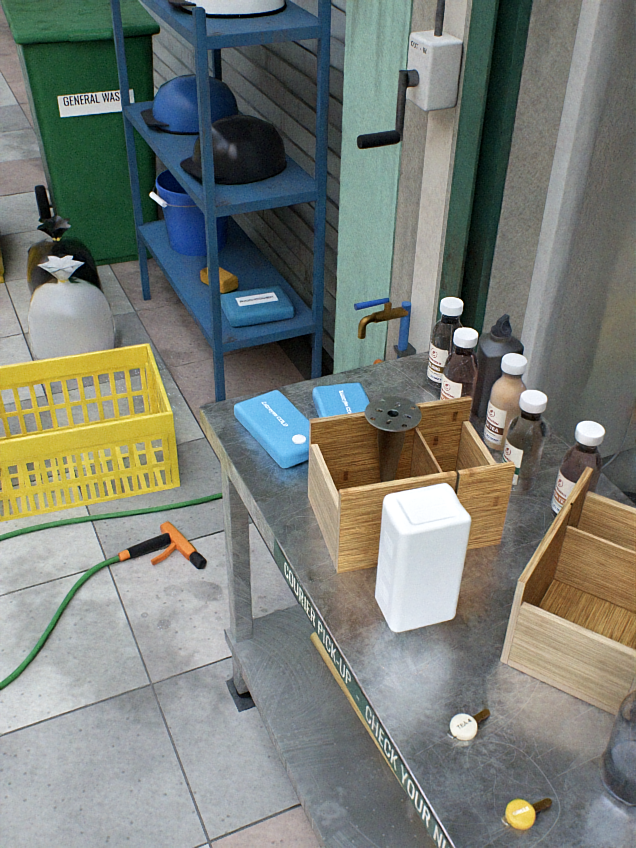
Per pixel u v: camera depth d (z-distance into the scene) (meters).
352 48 2.170
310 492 1.390
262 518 1.378
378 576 1.177
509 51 1.588
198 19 2.084
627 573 1.197
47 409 2.719
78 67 3.106
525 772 1.051
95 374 2.699
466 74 1.636
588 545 1.208
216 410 1.583
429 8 1.830
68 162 3.297
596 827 1.000
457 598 1.164
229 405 1.595
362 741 1.734
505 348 1.510
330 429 1.331
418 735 1.086
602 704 1.114
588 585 1.244
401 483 1.215
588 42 1.586
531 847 0.981
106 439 2.415
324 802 1.636
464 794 1.028
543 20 1.568
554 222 1.791
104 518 2.475
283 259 3.250
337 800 1.639
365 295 2.436
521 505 1.408
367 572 1.291
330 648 1.213
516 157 1.711
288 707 1.790
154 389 2.760
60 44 3.041
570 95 1.661
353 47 2.164
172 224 2.993
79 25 3.063
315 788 1.657
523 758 1.065
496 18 1.598
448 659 1.175
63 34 3.004
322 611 1.233
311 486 1.376
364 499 1.213
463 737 1.076
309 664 1.872
